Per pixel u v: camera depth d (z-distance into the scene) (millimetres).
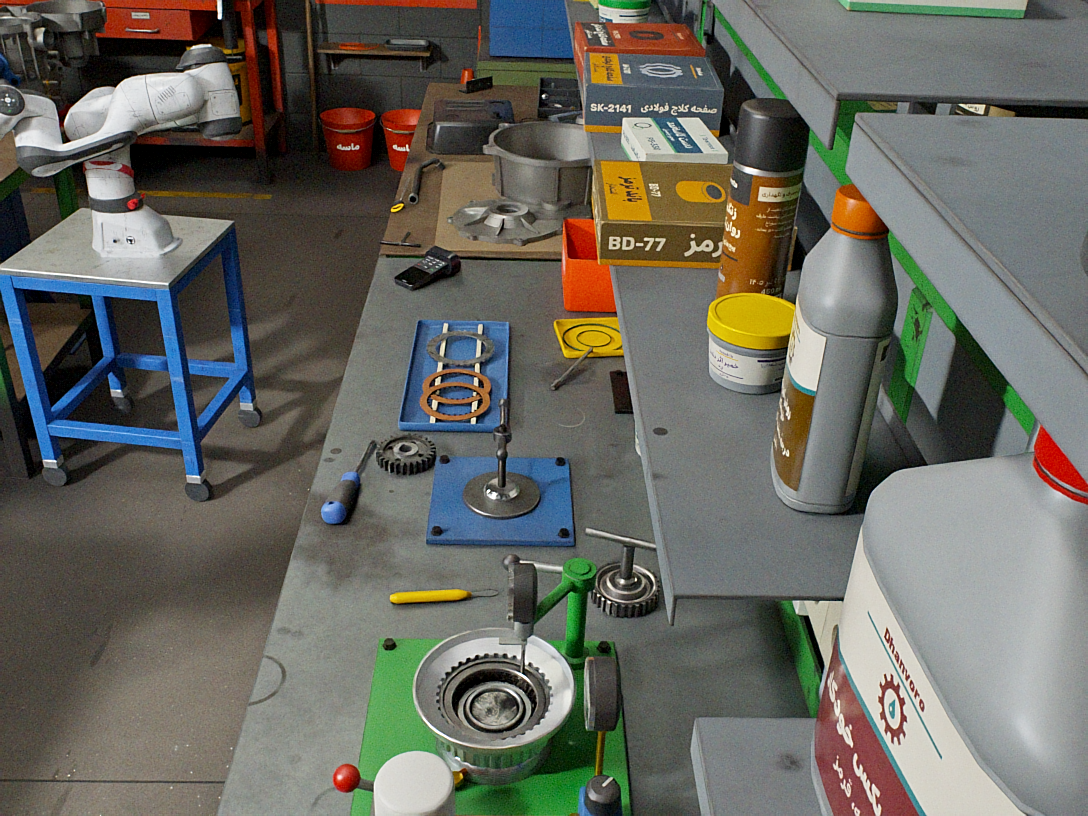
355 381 1801
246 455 3153
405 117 5415
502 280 2171
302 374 3574
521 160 2447
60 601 2590
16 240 3499
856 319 701
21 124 2354
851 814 512
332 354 3700
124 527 2843
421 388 1783
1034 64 564
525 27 3437
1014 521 406
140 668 2412
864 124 460
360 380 1805
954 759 408
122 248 2742
